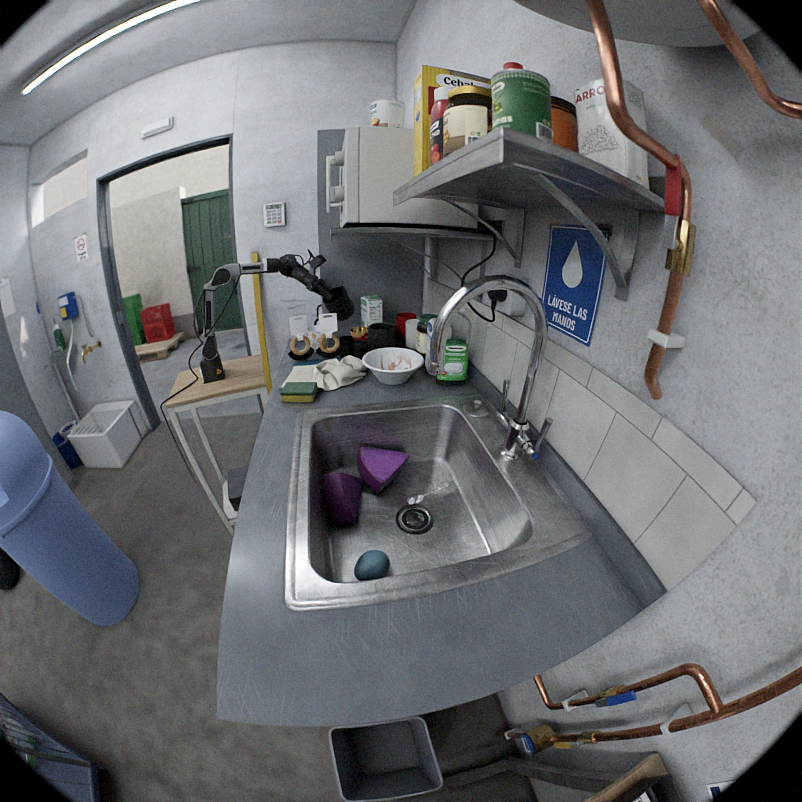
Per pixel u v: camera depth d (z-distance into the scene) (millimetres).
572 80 245
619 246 313
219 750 362
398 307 1297
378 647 268
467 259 818
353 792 253
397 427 757
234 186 1338
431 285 1145
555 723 337
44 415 1303
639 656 228
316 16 642
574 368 452
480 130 257
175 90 841
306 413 712
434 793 303
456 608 313
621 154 189
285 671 228
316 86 1094
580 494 430
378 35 883
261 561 366
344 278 1187
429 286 1171
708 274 187
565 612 283
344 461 774
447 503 680
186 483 1561
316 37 850
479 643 266
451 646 266
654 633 221
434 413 760
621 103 107
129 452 1688
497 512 544
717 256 168
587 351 423
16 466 406
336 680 226
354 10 624
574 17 85
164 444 1868
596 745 189
